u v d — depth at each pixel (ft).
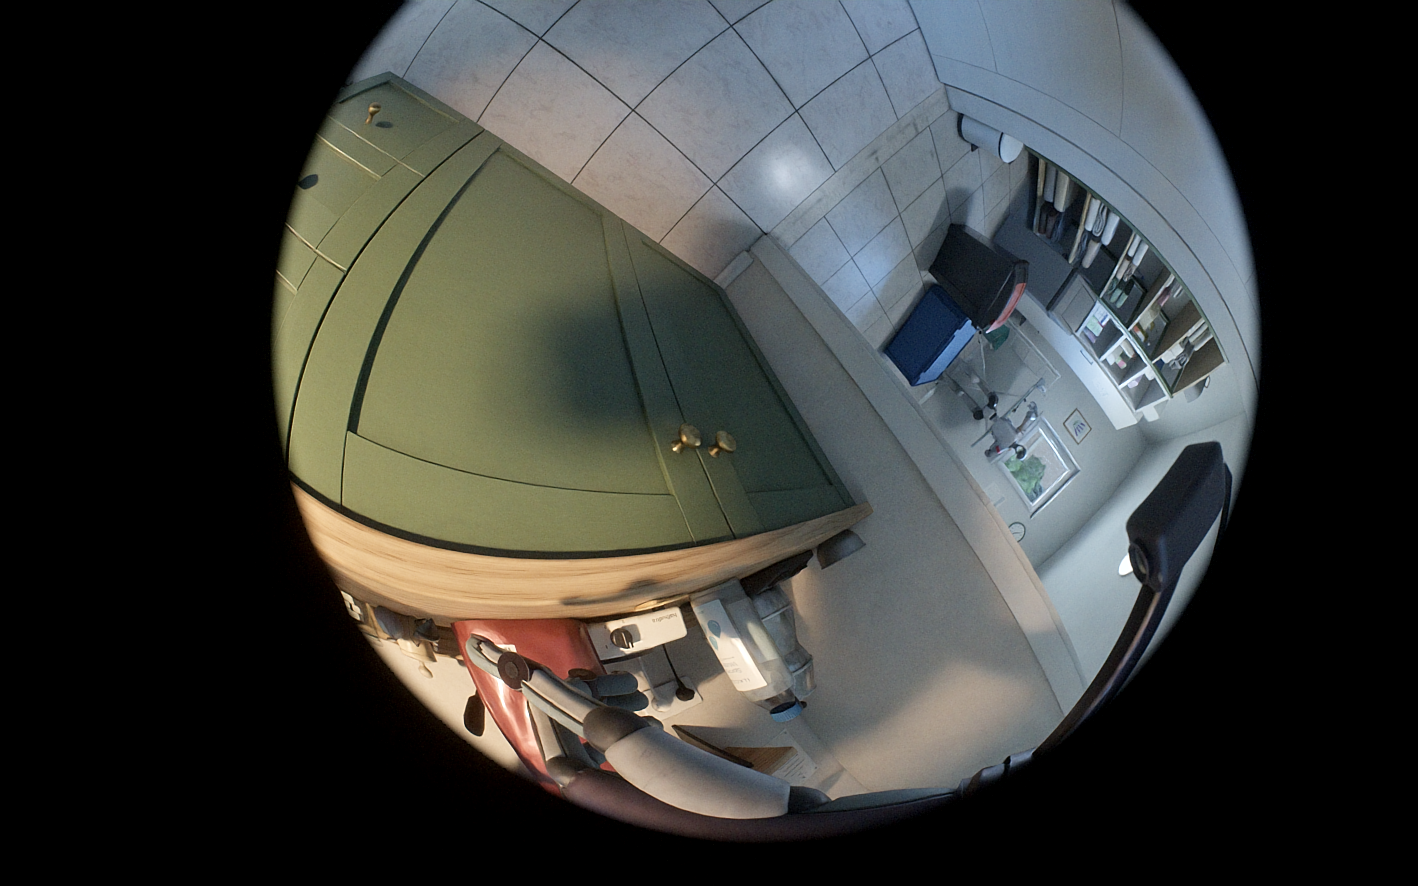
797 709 0.679
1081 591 3.850
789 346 3.052
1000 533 1.599
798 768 0.988
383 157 0.482
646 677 1.283
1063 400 9.056
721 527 1.044
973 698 1.049
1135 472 5.768
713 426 1.502
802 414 2.763
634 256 2.175
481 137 1.299
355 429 0.252
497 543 0.439
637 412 1.184
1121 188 1.593
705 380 1.822
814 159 3.222
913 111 3.179
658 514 0.883
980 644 1.313
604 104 1.969
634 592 0.560
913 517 2.011
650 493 0.949
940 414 11.799
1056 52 1.124
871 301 5.662
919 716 1.181
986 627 1.361
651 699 1.171
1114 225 3.488
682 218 3.080
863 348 2.615
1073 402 8.770
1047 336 8.758
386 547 0.171
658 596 0.740
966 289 5.167
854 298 5.360
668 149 2.517
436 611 0.282
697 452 1.274
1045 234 6.072
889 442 2.301
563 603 0.419
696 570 0.739
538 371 0.900
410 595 0.173
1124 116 0.939
